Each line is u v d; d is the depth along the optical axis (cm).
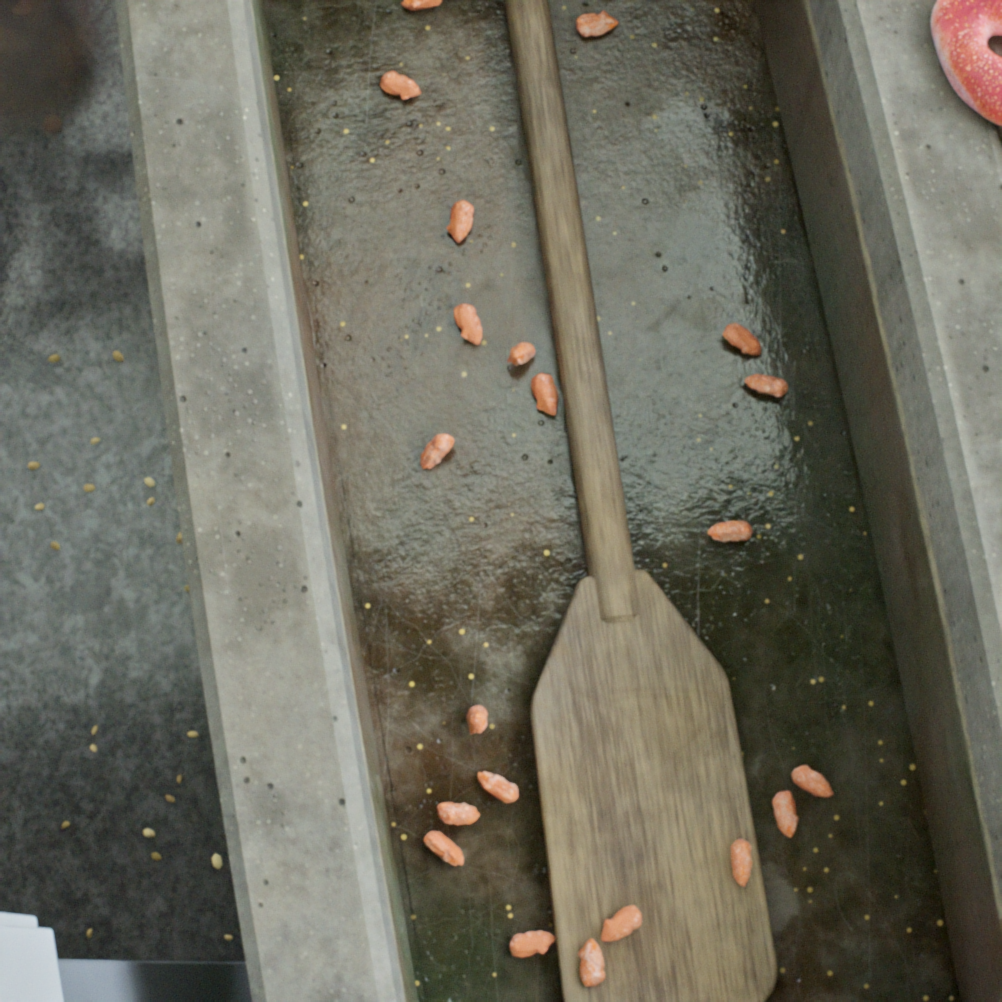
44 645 168.2
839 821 125.5
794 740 126.6
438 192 133.9
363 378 131.3
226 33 110.6
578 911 122.6
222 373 106.6
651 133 134.7
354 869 101.4
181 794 165.7
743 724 126.8
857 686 127.2
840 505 129.6
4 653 168.1
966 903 117.3
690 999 121.5
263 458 105.7
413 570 128.8
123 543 170.0
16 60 179.0
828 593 128.4
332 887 101.2
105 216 175.9
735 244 133.1
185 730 166.8
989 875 110.6
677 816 123.6
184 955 163.0
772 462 130.2
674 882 122.9
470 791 126.0
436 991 123.4
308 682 103.3
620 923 121.3
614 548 126.2
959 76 108.2
